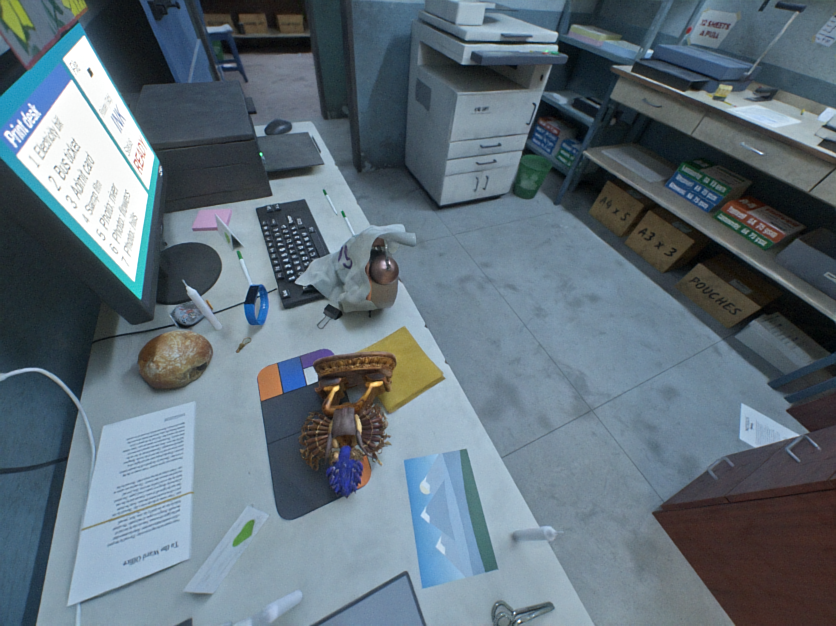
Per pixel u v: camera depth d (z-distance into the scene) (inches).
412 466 17.41
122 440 16.66
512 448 47.25
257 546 14.63
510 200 92.75
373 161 95.12
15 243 18.93
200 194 29.70
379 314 24.06
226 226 27.07
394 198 88.28
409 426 18.82
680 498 39.95
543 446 47.80
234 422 18.12
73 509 14.86
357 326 23.18
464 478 17.23
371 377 17.83
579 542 40.28
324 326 22.82
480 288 68.34
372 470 17.13
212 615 13.02
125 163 19.40
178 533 14.43
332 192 34.31
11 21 10.09
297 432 17.96
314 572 14.21
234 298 23.90
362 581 14.15
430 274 69.84
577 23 88.64
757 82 62.88
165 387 18.54
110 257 14.94
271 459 16.95
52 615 12.54
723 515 33.96
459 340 59.11
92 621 12.55
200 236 28.06
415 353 21.75
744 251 57.27
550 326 63.11
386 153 94.91
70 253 13.07
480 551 15.20
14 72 12.06
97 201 15.21
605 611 36.09
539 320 63.89
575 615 13.96
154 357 17.82
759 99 59.18
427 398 20.05
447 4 57.46
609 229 87.13
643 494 44.53
